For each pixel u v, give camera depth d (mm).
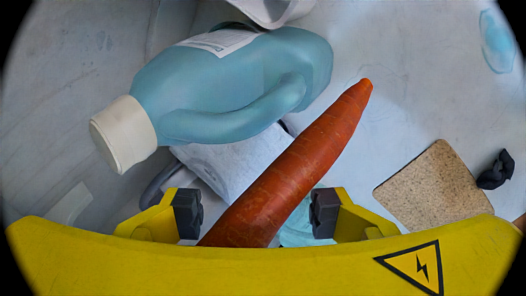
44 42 181
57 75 236
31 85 198
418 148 304
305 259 58
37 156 273
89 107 342
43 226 55
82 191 424
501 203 241
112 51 309
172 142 223
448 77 229
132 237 71
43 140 273
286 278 52
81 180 436
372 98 309
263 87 275
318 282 50
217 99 227
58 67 229
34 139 251
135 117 183
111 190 594
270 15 268
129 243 59
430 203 328
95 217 590
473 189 267
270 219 98
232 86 236
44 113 249
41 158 285
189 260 56
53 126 281
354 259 56
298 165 106
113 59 323
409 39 237
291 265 56
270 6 283
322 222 99
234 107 251
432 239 58
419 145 301
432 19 204
